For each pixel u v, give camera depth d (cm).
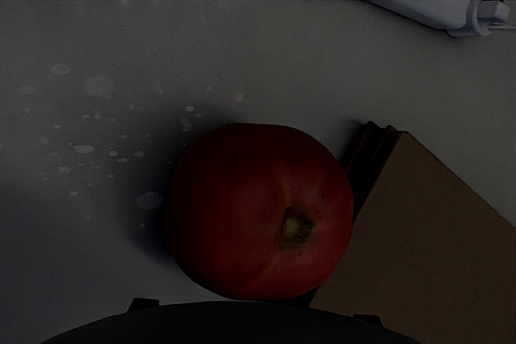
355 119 23.9
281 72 21.6
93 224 18.9
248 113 21.1
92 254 19.1
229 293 17.0
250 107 21.1
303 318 5.6
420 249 23.6
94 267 19.2
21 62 16.8
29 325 18.4
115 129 18.7
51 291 18.6
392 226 22.5
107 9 17.8
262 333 5.1
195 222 15.8
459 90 26.9
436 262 24.3
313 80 22.4
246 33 20.5
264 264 16.2
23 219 17.7
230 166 15.7
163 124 19.5
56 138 17.7
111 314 19.9
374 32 23.5
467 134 27.8
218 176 15.6
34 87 17.1
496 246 26.3
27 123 17.2
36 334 18.6
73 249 18.7
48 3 16.9
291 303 21.8
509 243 26.8
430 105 26.0
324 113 23.0
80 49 17.6
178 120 19.8
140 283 20.2
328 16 22.2
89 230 18.9
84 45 17.6
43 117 17.4
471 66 27.0
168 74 19.2
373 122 23.3
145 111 19.1
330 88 22.9
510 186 30.4
